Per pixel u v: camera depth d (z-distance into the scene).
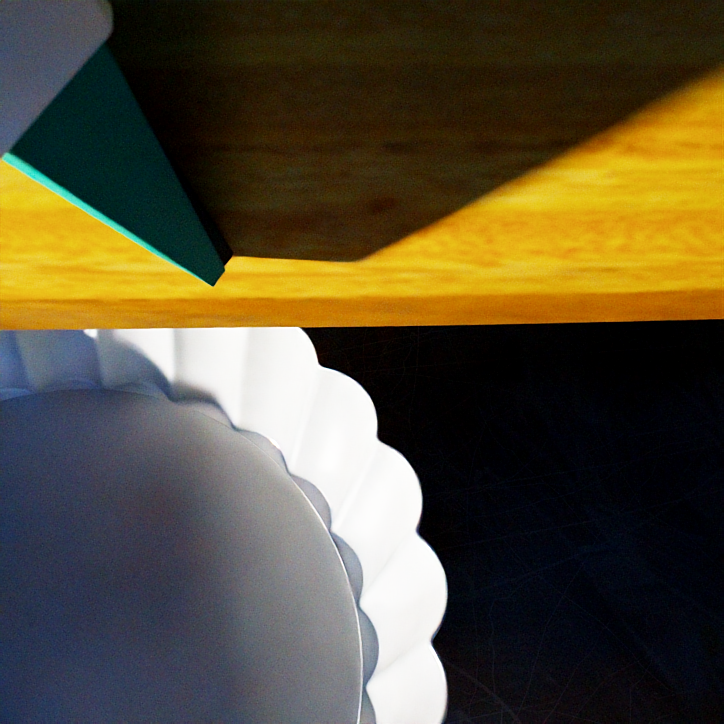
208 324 0.115
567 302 0.110
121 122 0.074
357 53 0.084
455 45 0.083
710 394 0.217
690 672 0.178
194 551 0.195
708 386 0.219
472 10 0.080
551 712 0.175
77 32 0.062
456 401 0.219
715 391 0.218
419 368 0.225
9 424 0.214
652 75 0.084
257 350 0.199
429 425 0.215
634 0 0.078
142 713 0.174
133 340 0.215
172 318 0.115
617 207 0.097
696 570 0.191
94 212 0.082
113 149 0.075
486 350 0.227
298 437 0.199
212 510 0.200
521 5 0.079
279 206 0.099
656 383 0.220
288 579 0.191
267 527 0.198
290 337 0.194
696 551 0.194
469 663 0.181
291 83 0.087
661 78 0.084
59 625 0.185
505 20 0.080
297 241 0.103
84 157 0.072
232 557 0.194
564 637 0.184
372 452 0.177
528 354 0.226
